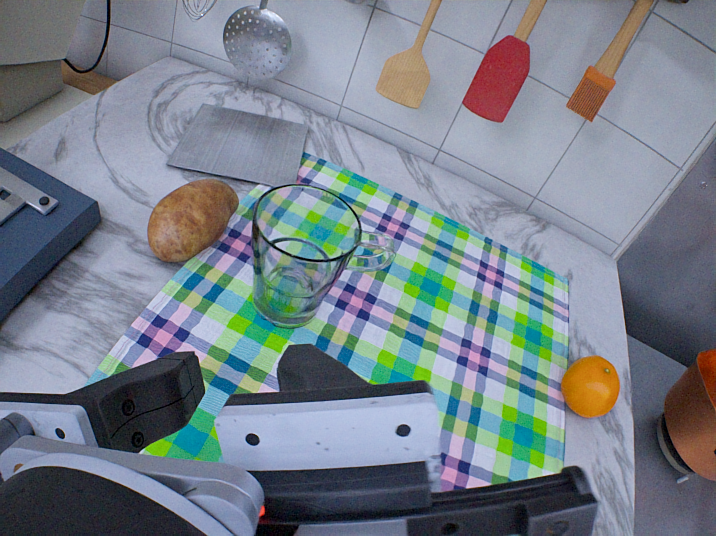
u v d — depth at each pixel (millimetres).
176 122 515
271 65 549
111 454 69
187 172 462
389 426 83
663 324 669
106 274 349
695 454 425
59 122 454
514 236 567
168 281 366
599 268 587
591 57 466
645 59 441
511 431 369
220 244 409
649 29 417
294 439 83
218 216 382
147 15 596
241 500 64
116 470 58
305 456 84
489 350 424
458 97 558
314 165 533
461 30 499
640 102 476
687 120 464
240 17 512
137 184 428
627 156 527
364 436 83
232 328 355
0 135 475
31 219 314
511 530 77
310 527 76
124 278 353
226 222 397
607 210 585
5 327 283
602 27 437
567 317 493
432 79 553
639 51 438
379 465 84
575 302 518
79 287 331
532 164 583
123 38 634
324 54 572
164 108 528
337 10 527
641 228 586
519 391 401
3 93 467
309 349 151
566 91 504
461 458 339
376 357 380
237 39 533
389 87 525
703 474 427
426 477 79
